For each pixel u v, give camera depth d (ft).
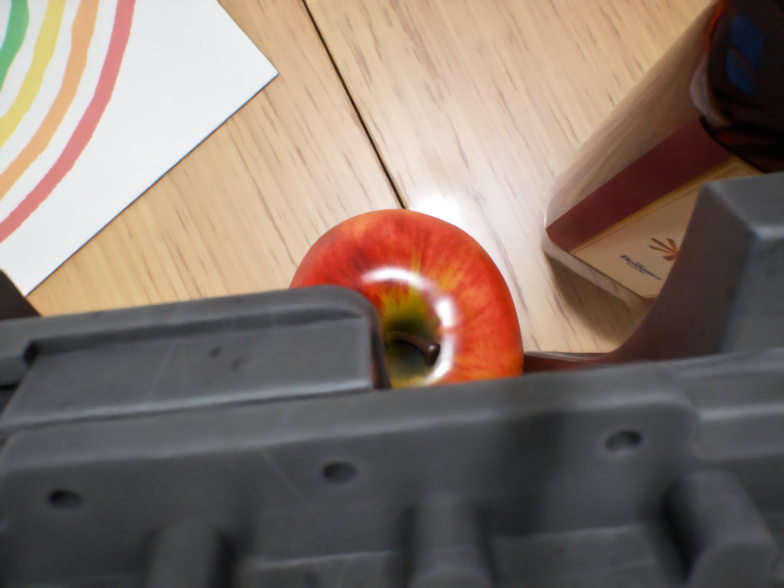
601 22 0.661
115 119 0.689
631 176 0.360
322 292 0.177
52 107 0.694
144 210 0.687
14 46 0.700
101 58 0.693
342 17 0.681
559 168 0.658
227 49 0.683
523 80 0.664
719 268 0.205
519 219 0.659
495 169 0.663
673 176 0.321
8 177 0.695
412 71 0.673
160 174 0.683
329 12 0.682
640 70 0.656
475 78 0.668
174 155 0.683
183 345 0.174
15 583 0.171
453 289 0.473
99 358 0.173
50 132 0.693
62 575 0.169
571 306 0.651
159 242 0.684
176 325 0.175
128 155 0.686
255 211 0.678
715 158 0.279
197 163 0.685
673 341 0.248
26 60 0.699
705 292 0.217
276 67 0.684
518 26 0.667
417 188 0.667
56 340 0.176
